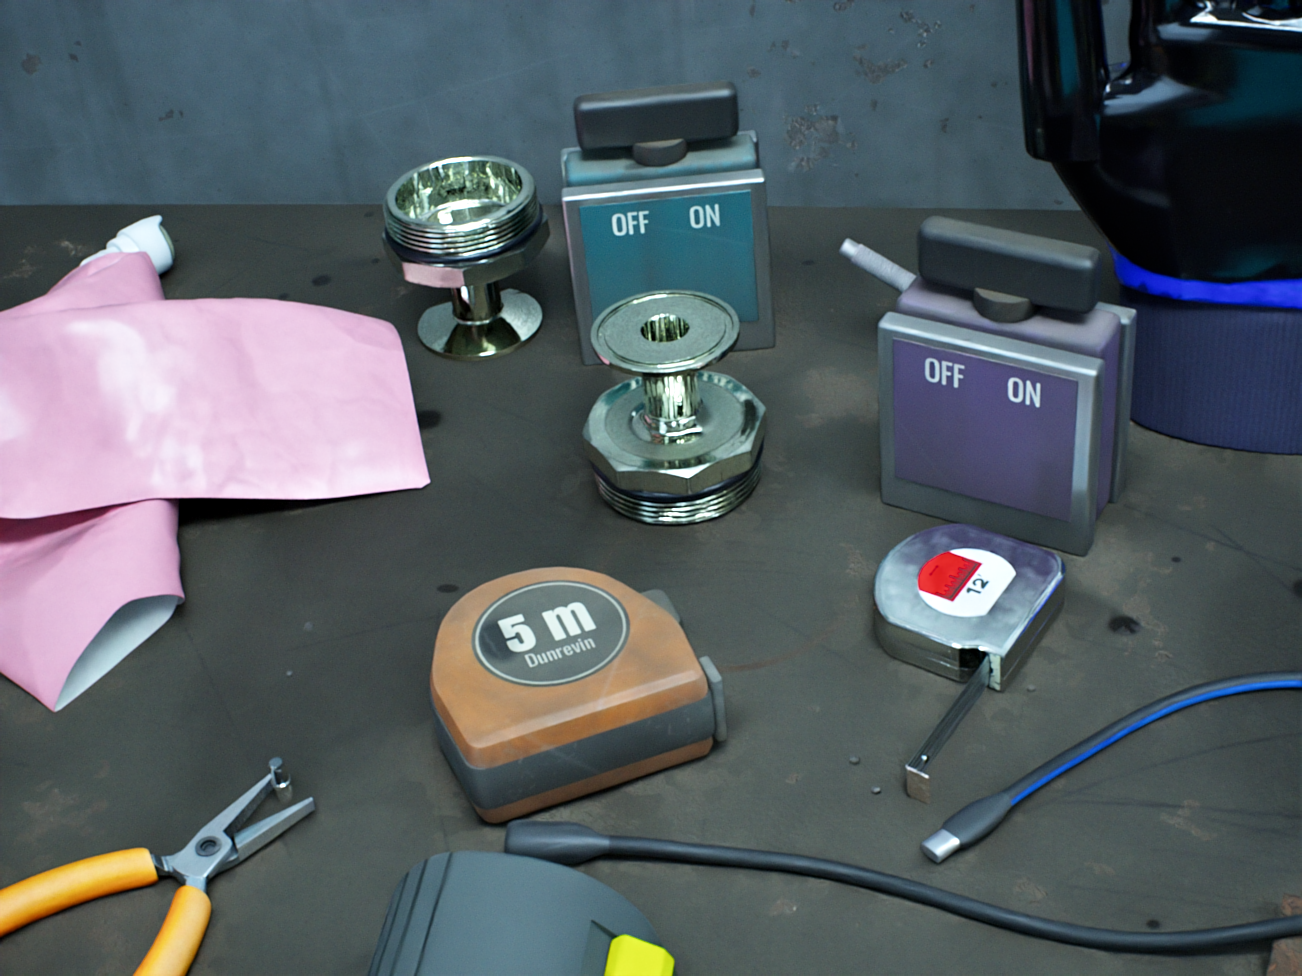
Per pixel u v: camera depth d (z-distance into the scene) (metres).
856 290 0.802
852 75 0.914
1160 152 0.643
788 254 0.828
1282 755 0.583
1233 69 0.619
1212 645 0.623
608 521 0.698
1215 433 0.698
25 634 0.651
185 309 0.717
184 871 0.572
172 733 0.631
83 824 0.602
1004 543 0.643
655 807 0.589
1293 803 0.568
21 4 0.959
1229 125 0.629
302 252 0.864
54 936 0.567
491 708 0.575
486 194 0.793
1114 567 0.656
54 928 0.570
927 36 0.896
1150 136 0.640
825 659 0.633
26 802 0.611
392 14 0.932
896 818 0.578
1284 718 0.595
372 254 0.857
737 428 0.691
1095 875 0.554
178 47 0.961
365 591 0.679
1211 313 0.671
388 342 0.757
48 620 0.650
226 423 0.708
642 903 0.560
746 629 0.648
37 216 0.913
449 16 0.928
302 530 0.709
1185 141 0.637
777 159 0.948
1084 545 0.658
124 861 0.573
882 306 0.791
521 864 0.475
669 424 0.688
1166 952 0.530
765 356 0.770
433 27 0.933
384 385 0.742
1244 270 0.657
